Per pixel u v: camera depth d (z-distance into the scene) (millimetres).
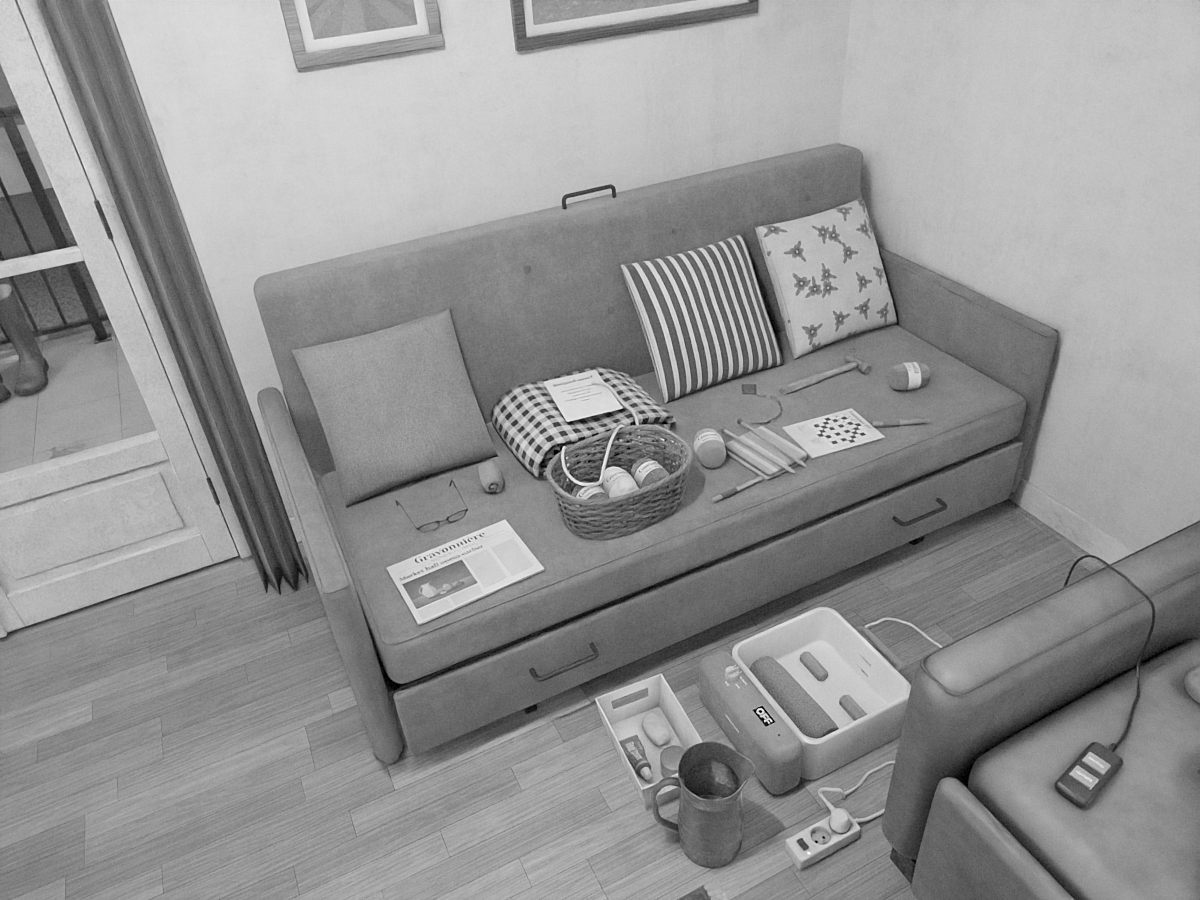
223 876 1823
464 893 1763
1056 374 2370
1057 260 2259
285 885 1799
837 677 2118
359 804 1941
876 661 2032
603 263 2386
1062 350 2329
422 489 2163
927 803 1545
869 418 2295
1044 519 2549
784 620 2308
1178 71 1853
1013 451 2417
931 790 1522
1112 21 1947
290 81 2064
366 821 1906
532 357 2416
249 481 2326
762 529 2089
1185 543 1602
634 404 2258
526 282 2309
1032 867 1295
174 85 1964
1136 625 1523
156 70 1935
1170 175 1934
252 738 2104
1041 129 2187
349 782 1989
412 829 1884
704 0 2410
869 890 1718
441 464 2165
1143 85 1928
